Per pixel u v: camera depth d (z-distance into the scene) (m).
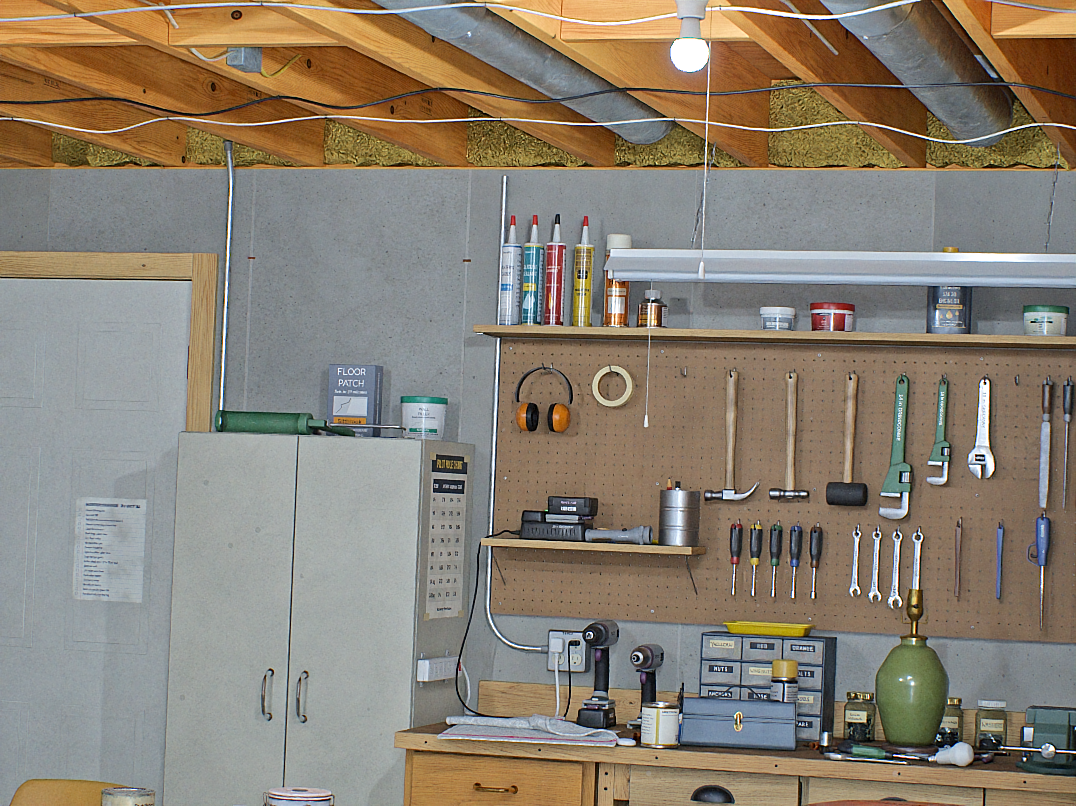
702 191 6.425
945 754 6.048
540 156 7.056
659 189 6.912
